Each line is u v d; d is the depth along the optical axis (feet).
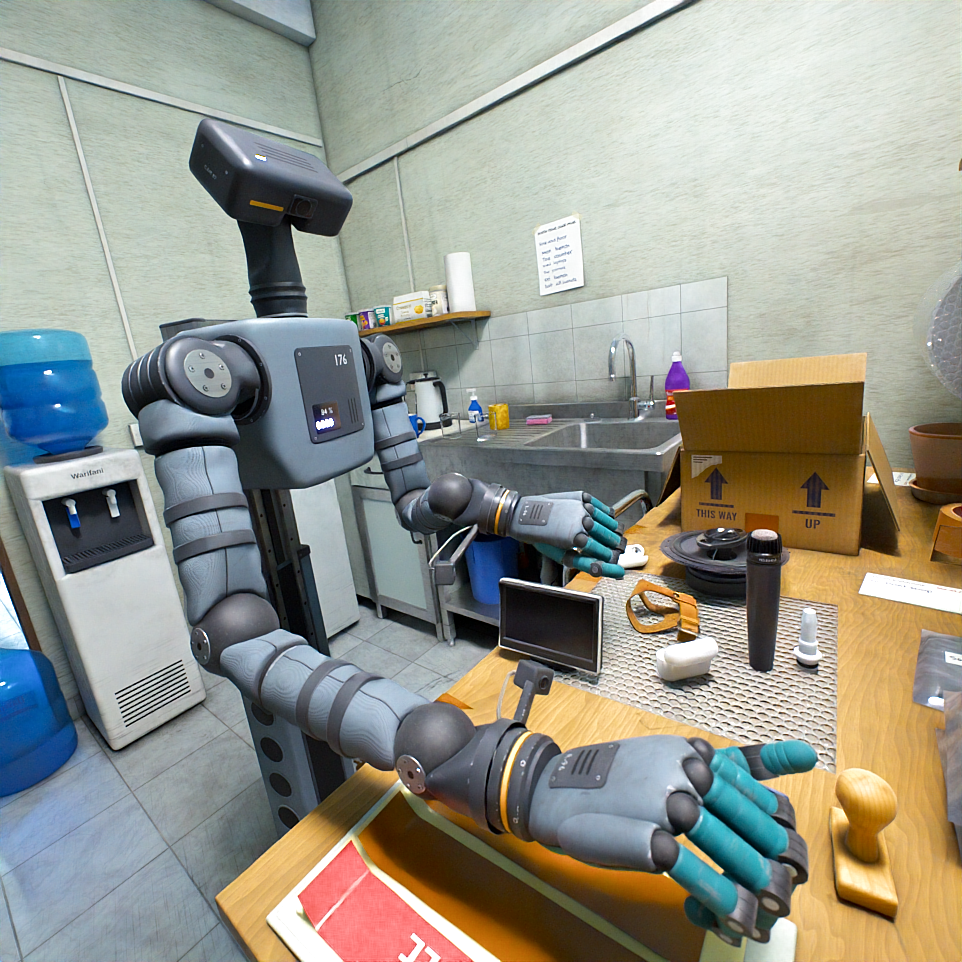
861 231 4.315
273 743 2.753
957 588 2.104
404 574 6.806
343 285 8.678
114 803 4.708
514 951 1.010
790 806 0.847
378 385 2.751
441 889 1.145
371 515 6.949
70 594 4.928
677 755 0.858
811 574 2.361
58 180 5.633
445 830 1.290
